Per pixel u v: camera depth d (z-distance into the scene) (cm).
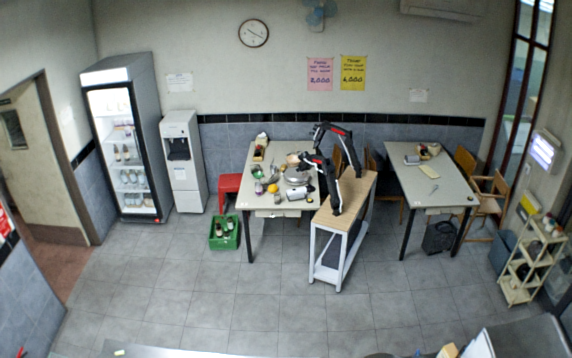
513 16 297.4
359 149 395.3
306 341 261.0
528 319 113.8
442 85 349.6
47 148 279.7
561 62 216.8
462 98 356.0
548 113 245.7
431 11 290.2
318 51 336.9
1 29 179.2
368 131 382.7
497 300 276.5
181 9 313.2
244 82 356.6
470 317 265.6
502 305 270.6
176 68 347.9
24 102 253.0
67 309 271.8
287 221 389.7
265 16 318.4
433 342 249.7
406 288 302.3
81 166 317.2
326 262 307.7
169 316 279.7
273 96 364.6
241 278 320.0
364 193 301.6
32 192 309.6
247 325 275.0
